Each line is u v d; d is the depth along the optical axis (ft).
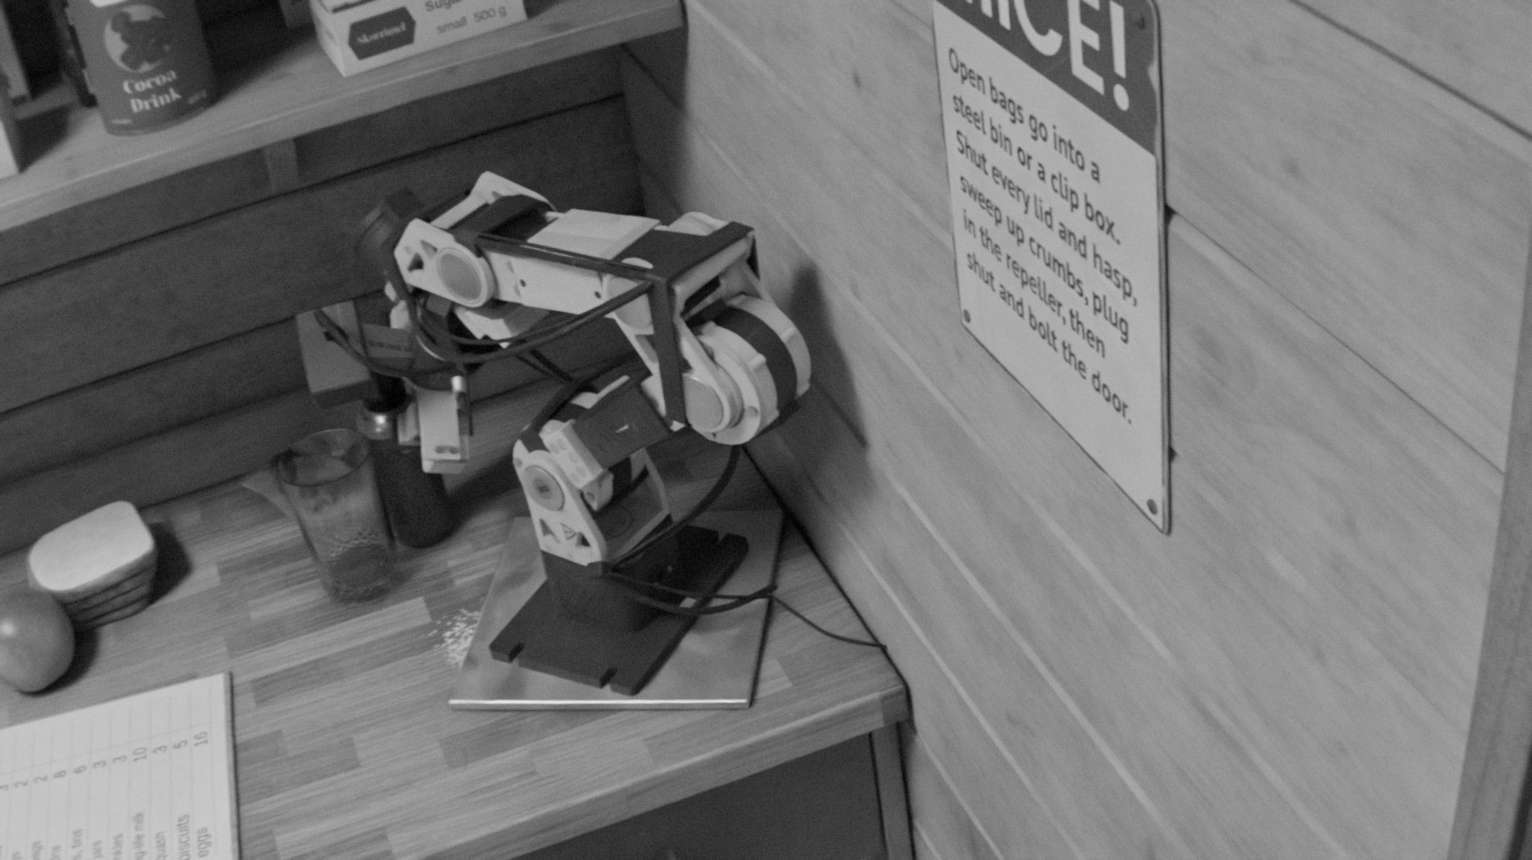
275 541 5.034
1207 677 2.667
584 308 3.870
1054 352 2.826
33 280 4.854
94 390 5.081
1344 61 1.848
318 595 4.807
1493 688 1.807
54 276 4.867
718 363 3.743
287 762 4.283
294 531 5.062
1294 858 2.554
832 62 3.420
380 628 4.661
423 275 4.103
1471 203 1.716
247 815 4.146
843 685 4.276
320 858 4.008
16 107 4.395
